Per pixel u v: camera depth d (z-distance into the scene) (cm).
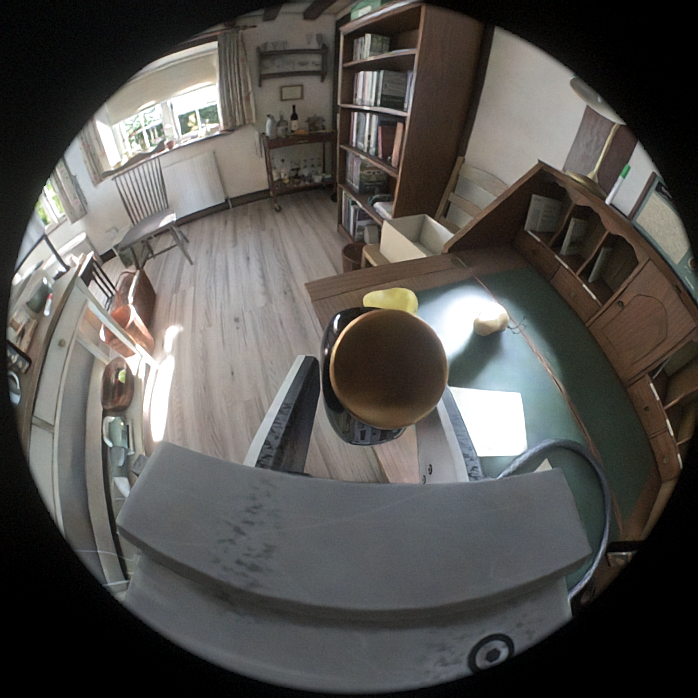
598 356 40.6
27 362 23.8
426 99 58.1
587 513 21.8
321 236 186.6
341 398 5.6
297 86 135.0
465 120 68.8
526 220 51.2
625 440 28.3
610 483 23.9
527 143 52.0
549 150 46.0
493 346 39.9
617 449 27.5
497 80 43.2
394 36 58.7
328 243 181.1
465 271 51.3
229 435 98.7
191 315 135.7
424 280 48.1
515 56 28.9
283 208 216.4
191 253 173.5
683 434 16.9
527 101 40.3
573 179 34.5
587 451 26.9
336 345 5.8
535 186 43.4
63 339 40.5
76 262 84.9
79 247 134.3
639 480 22.3
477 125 65.8
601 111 16.9
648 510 17.3
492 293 47.9
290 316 138.5
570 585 14.7
